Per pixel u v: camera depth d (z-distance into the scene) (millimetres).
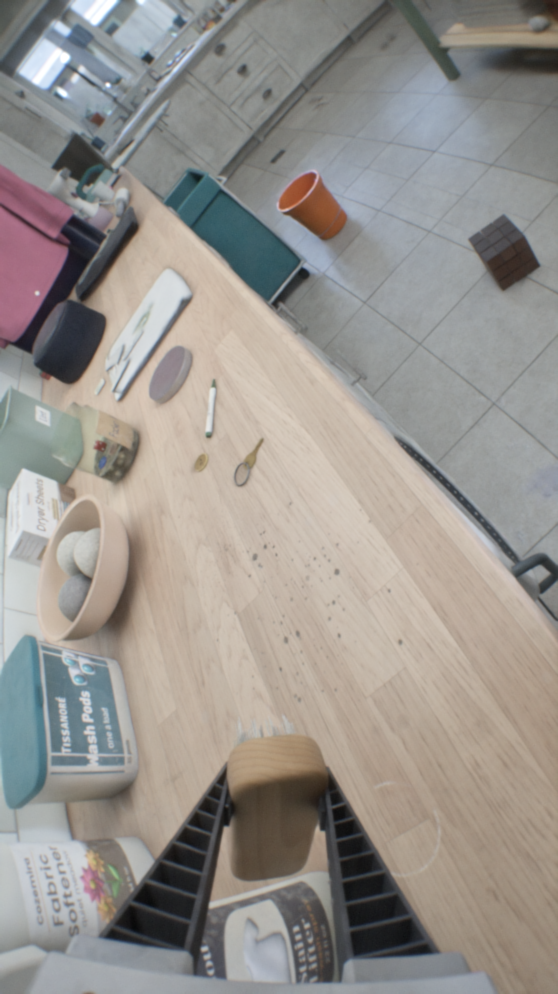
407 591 364
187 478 626
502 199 1620
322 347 2029
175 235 1041
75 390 1122
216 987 65
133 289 1096
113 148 3103
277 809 163
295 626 425
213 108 3199
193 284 848
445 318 1630
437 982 66
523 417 1316
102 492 798
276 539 478
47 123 2812
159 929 97
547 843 233
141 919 98
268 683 422
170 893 107
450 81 2115
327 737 363
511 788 261
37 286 1177
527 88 1713
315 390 514
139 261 1160
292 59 3117
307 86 3320
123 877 393
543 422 1269
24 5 2503
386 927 98
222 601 501
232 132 3377
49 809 558
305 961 237
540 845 235
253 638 454
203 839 136
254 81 3151
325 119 2900
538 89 1665
